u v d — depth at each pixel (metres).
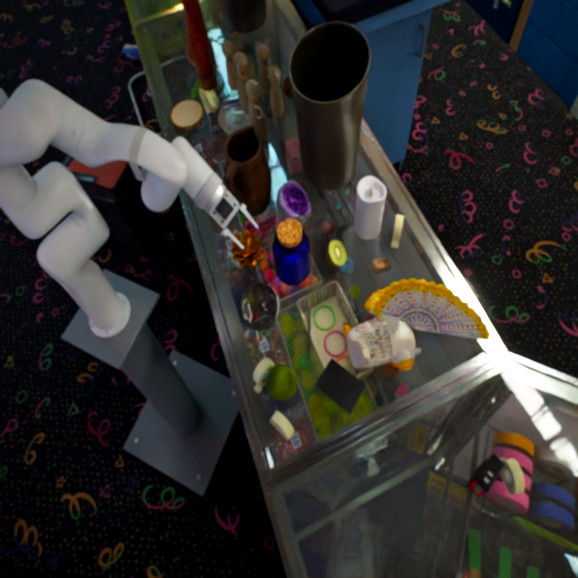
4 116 0.729
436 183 2.488
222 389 2.015
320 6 1.549
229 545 1.733
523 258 2.223
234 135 1.121
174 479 1.854
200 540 1.749
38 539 1.796
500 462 0.782
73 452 1.948
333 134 1.052
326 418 1.207
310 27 1.840
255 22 1.594
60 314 2.281
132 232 2.208
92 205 1.026
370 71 1.933
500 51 2.967
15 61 3.344
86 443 1.962
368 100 2.046
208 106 1.880
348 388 0.971
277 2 1.717
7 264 2.458
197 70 1.479
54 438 1.983
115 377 2.096
